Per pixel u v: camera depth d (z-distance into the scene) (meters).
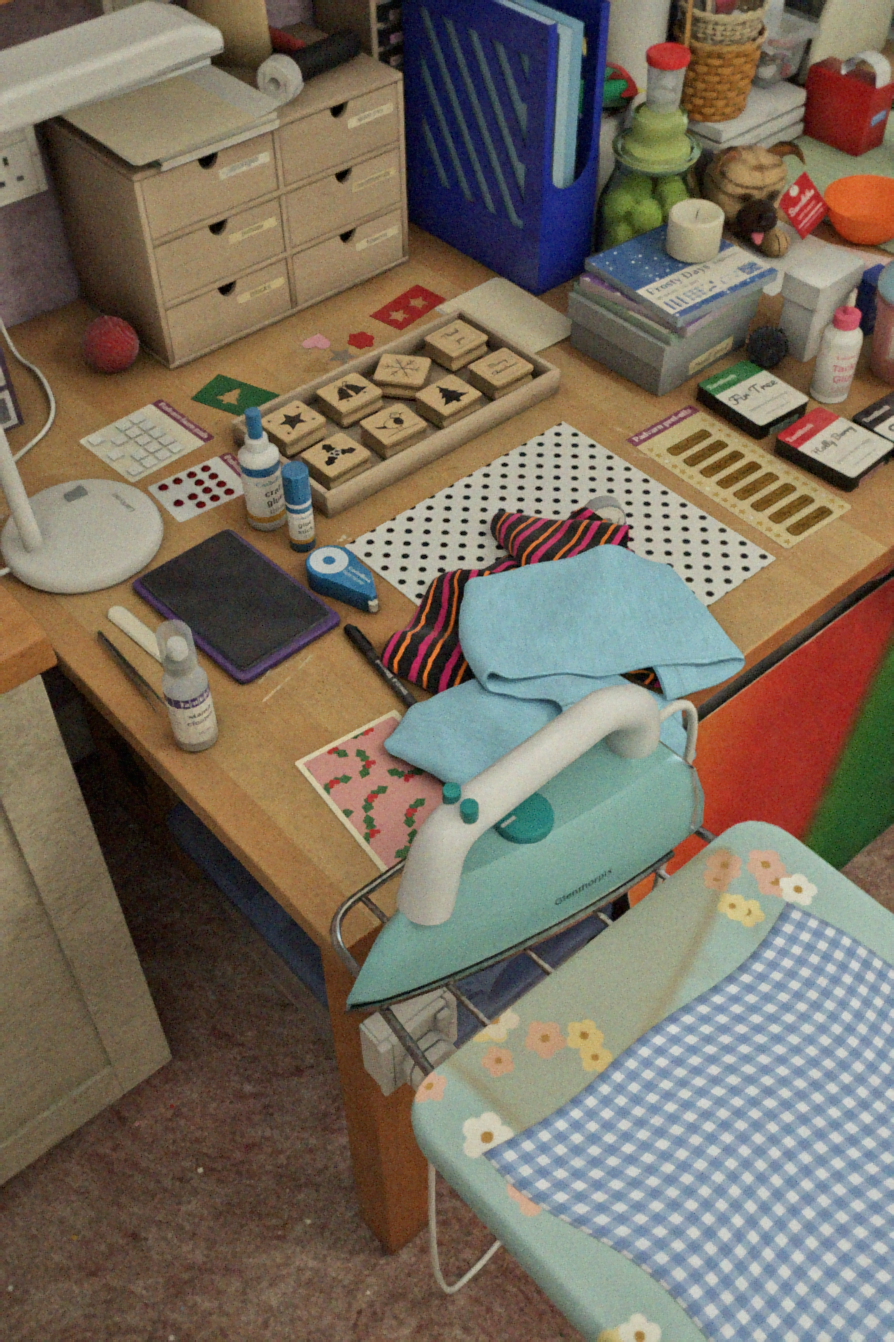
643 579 1.250
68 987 1.446
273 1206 1.648
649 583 1.251
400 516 1.372
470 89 1.564
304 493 1.284
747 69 1.768
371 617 1.276
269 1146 1.699
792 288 1.502
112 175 1.410
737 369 1.507
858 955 0.878
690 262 1.501
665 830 0.920
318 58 1.508
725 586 1.299
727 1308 0.732
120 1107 1.736
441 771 1.121
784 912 0.900
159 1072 1.767
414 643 1.216
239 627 1.245
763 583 1.303
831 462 1.394
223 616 1.255
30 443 1.451
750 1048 0.834
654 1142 0.794
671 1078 0.821
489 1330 1.552
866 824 1.974
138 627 1.263
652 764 0.912
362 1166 1.482
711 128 1.812
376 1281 1.589
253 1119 1.723
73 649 1.250
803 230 1.699
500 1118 0.805
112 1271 1.600
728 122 1.815
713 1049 0.834
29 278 1.600
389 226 1.654
